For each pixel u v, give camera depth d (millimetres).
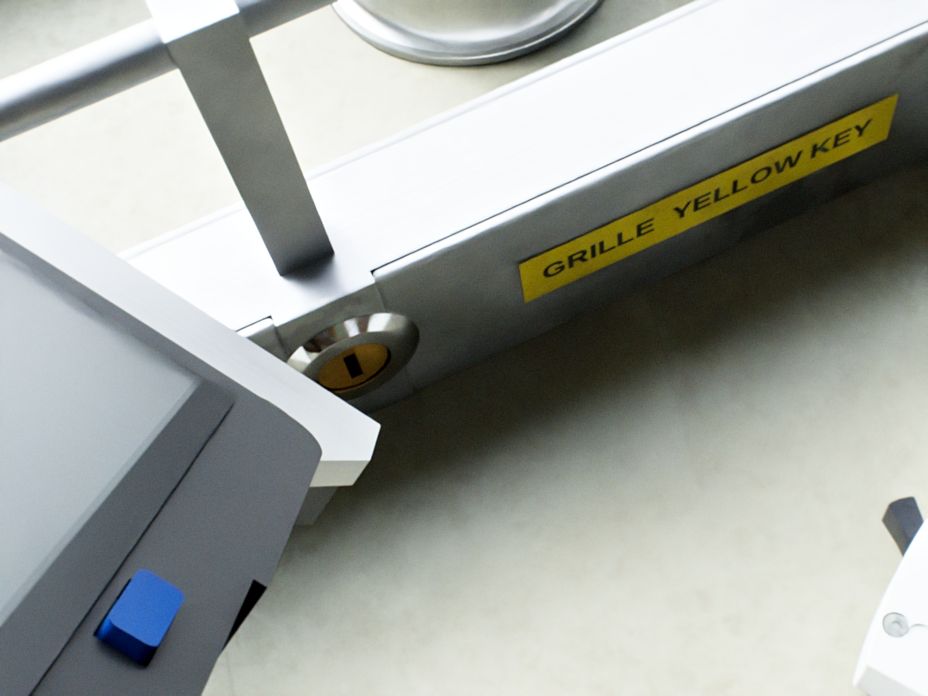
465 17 336
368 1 346
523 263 270
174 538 61
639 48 272
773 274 303
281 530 69
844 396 286
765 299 300
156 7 200
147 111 349
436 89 340
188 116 346
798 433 284
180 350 82
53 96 199
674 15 275
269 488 73
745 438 285
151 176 338
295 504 73
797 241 306
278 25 206
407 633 274
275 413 83
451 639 272
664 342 298
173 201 334
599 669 265
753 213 295
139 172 339
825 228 307
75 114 351
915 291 296
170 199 334
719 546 274
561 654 268
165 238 264
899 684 240
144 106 350
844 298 298
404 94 341
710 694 260
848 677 259
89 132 348
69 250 100
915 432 281
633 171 260
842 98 271
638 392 293
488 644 270
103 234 331
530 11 338
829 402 286
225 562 62
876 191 310
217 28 198
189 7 199
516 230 260
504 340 295
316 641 275
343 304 255
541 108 268
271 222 242
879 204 308
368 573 281
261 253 260
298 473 77
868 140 290
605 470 285
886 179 311
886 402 285
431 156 266
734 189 282
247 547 65
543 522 281
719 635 266
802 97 264
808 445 282
